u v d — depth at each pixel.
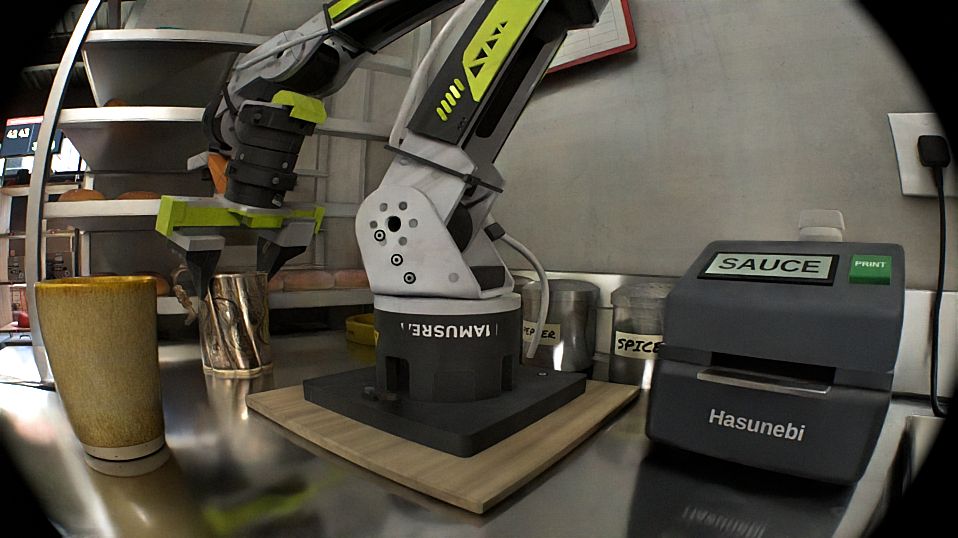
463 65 0.254
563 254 0.561
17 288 3.410
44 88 3.572
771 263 0.194
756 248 0.217
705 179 0.404
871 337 0.128
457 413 0.241
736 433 0.178
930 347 0.201
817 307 0.153
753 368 0.186
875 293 0.135
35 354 0.322
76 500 0.114
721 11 0.345
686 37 0.389
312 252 1.252
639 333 0.343
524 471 0.193
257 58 0.303
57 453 0.148
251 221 0.352
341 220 1.107
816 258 0.177
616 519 0.154
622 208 0.489
